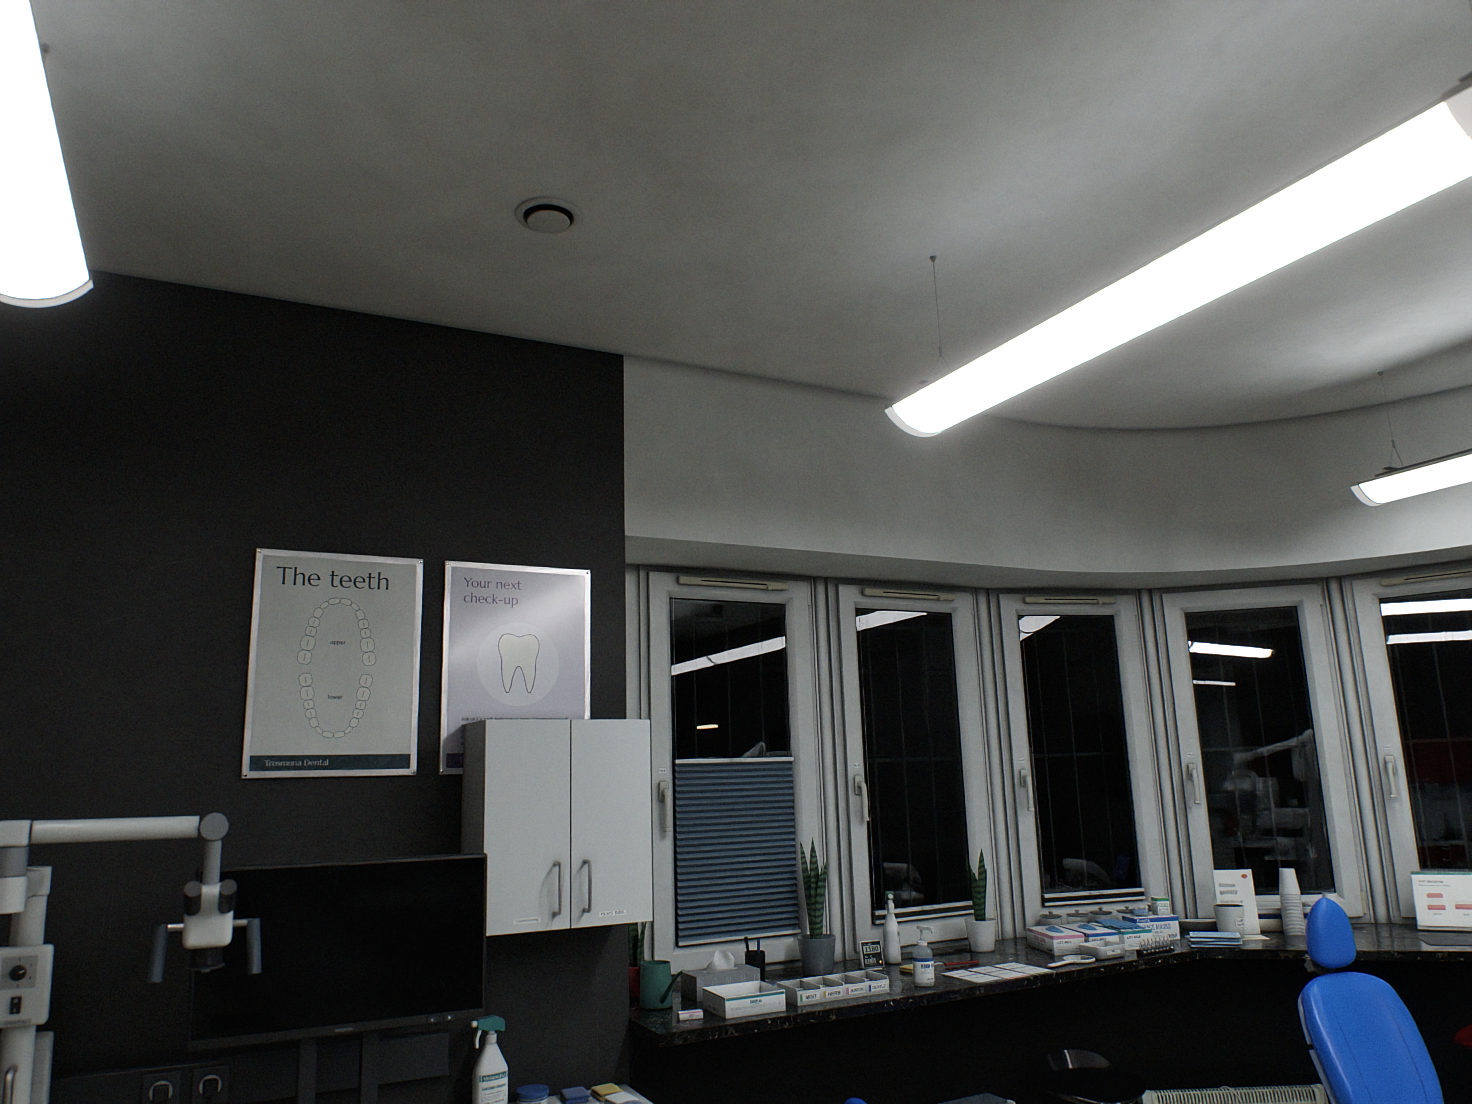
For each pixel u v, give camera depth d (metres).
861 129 2.269
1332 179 1.700
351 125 2.197
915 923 3.994
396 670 2.908
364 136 2.237
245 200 2.466
